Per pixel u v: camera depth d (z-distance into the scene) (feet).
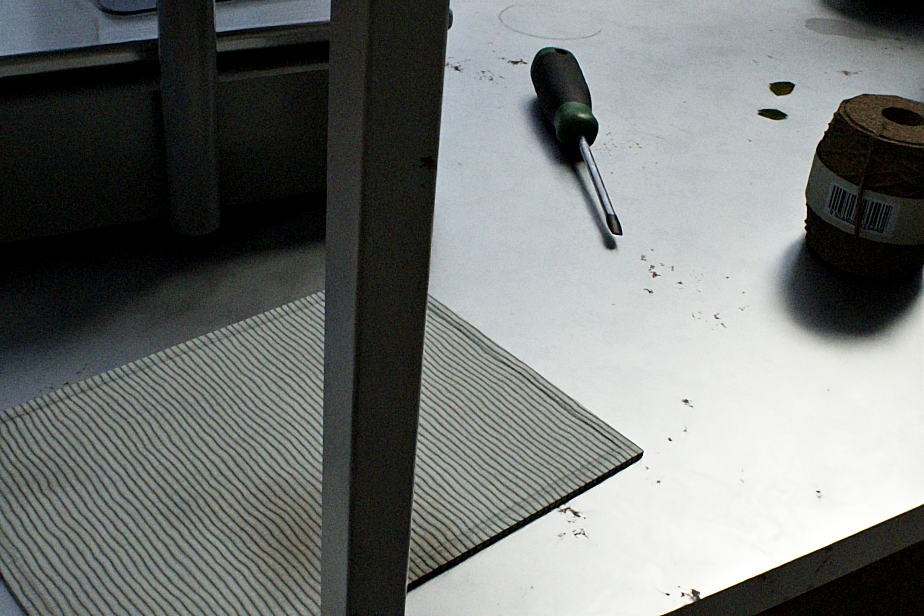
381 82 0.927
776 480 1.708
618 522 1.613
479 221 2.254
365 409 1.104
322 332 1.903
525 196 2.349
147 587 1.439
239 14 2.100
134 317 1.916
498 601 1.481
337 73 0.963
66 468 1.598
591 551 1.564
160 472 1.607
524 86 2.793
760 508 1.657
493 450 1.699
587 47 3.029
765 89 2.898
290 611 1.427
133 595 1.426
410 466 1.176
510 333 1.960
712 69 2.976
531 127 2.611
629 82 2.863
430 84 0.951
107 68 1.971
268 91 2.066
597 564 1.546
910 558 2.097
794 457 1.753
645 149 2.566
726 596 1.538
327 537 1.249
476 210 2.288
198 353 1.832
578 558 1.552
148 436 1.665
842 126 2.125
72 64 1.935
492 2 3.249
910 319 2.090
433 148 0.986
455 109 2.658
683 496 1.666
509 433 1.733
